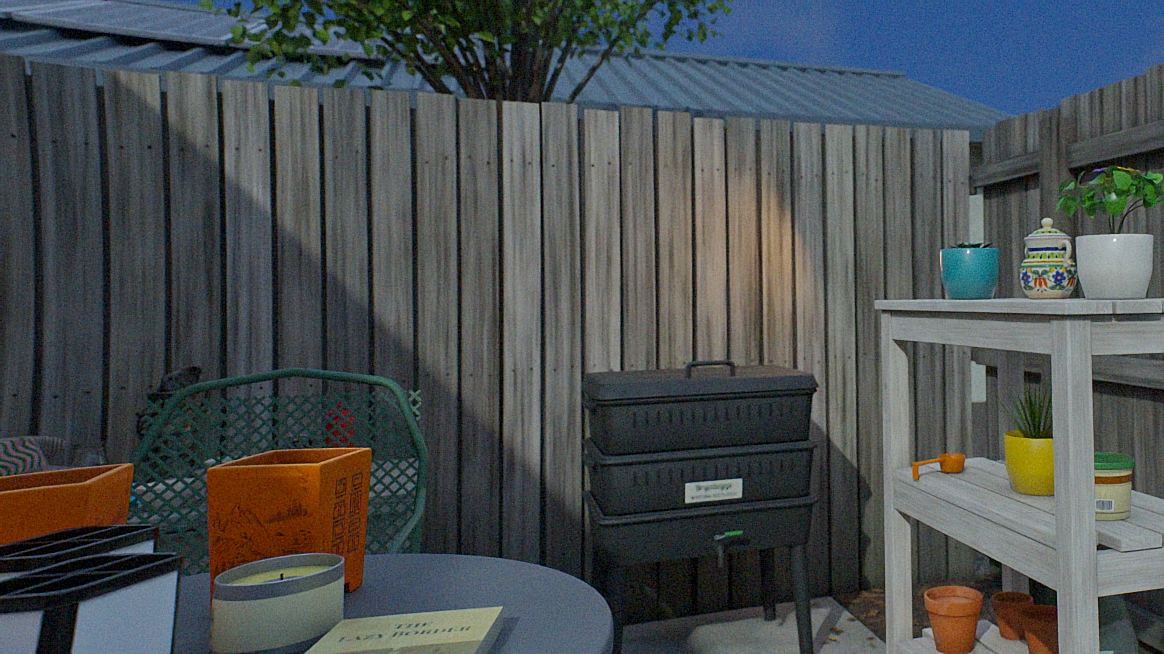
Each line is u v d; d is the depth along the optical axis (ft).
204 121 8.523
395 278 9.011
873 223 10.794
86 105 8.267
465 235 9.239
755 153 10.297
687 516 8.149
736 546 8.363
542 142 9.537
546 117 9.527
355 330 8.887
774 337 10.335
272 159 8.729
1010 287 10.720
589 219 9.658
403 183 9.047
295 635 2.690
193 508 5.316
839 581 10.549
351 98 8.912
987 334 4.922
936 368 11.035
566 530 9.525
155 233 8.386
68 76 8.239
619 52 16.521
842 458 10.589
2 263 8.090
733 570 10.116
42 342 8.146
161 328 8.386
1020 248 10.516
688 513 8.152
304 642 2.707
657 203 9.960
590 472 8.874
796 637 9.187
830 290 10.576
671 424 8.155
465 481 9.198
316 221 8.790
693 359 10.061
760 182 10.361
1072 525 4.231
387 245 8.992
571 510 9.545
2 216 8.098
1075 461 4.243
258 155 8.644
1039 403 5.274
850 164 10.693
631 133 9.823
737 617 9.776
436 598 3.136
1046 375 9.448
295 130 8.743
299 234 8.740
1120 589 4.329
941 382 11.054
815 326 10.503
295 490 2.999
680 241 9.976
